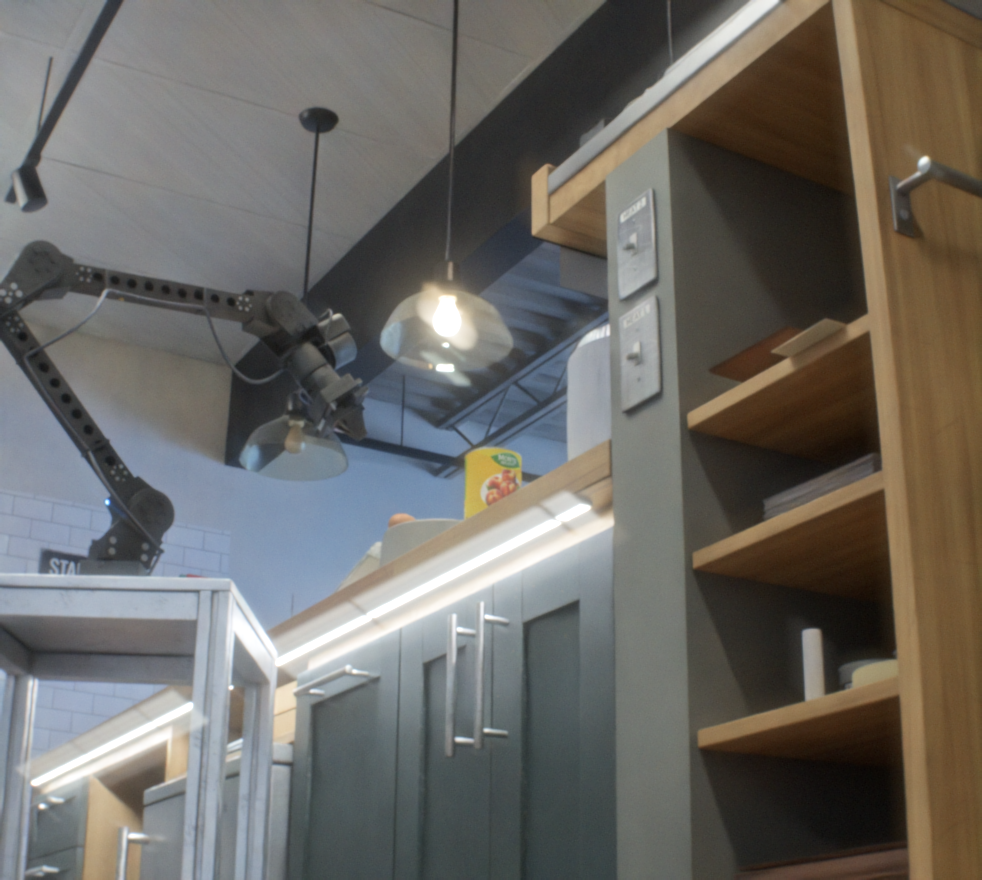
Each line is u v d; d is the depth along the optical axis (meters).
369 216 5.052
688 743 1.426
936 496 1.258
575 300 5.605
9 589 1.851
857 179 1.376
